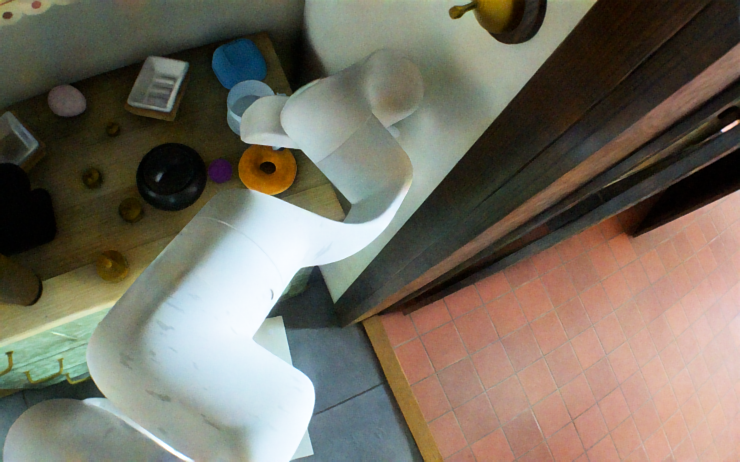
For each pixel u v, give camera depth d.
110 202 0.689
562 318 1.801
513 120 0.413
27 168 0.648
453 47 0.474
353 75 0.399
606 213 0.628
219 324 0.248
